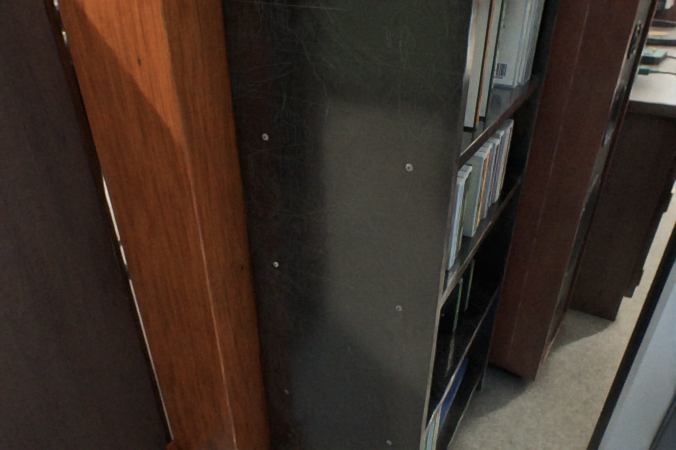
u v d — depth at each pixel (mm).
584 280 1228
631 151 1049
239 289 603
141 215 559
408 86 398
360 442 651
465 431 956
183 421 748
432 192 429
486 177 621
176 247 550
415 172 430
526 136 762
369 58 405
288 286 588
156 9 410
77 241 597
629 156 1055
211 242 536
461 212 541
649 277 1401
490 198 682
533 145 825
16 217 526
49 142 537
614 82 718
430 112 398
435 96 390
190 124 467
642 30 871
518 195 810
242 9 449
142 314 665
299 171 499
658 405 775
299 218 528
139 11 422
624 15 678
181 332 630
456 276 547
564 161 806
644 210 1086
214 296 564
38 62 506
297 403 689
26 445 606
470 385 968
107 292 655
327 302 564
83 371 653
